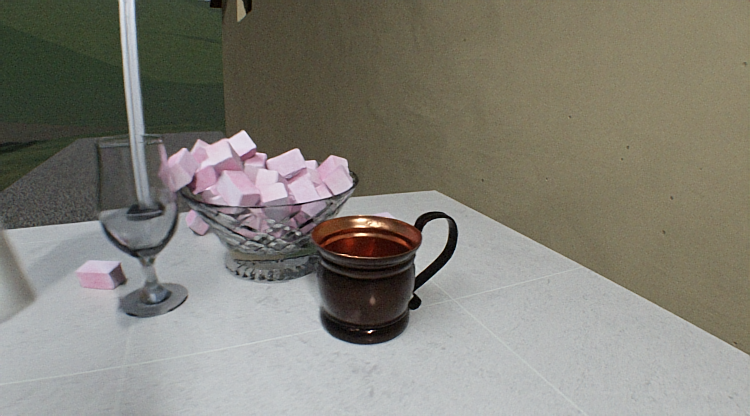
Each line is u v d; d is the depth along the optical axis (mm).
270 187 387
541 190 847
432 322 380
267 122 3409
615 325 380
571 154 766
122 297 387
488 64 946
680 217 586
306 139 2390
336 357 325
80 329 329
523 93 859
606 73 674
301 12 2244
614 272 705
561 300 427
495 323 382
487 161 993
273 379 296
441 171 1177
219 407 264
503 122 926
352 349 336
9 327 317
